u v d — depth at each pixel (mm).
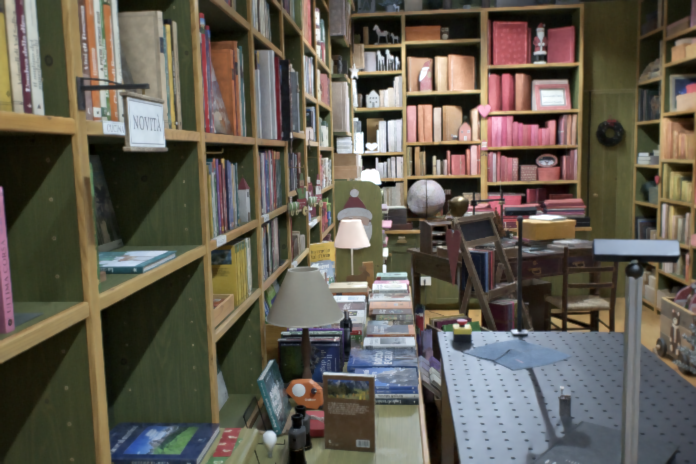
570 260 4908
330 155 5322
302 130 3710
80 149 1054
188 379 1802
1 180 1068
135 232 1761
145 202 1749
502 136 6310
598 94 6474
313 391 2309
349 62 5707
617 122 6449
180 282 1769
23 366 1106
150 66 1498
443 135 6378
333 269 4303
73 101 1043
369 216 5341
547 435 1707
